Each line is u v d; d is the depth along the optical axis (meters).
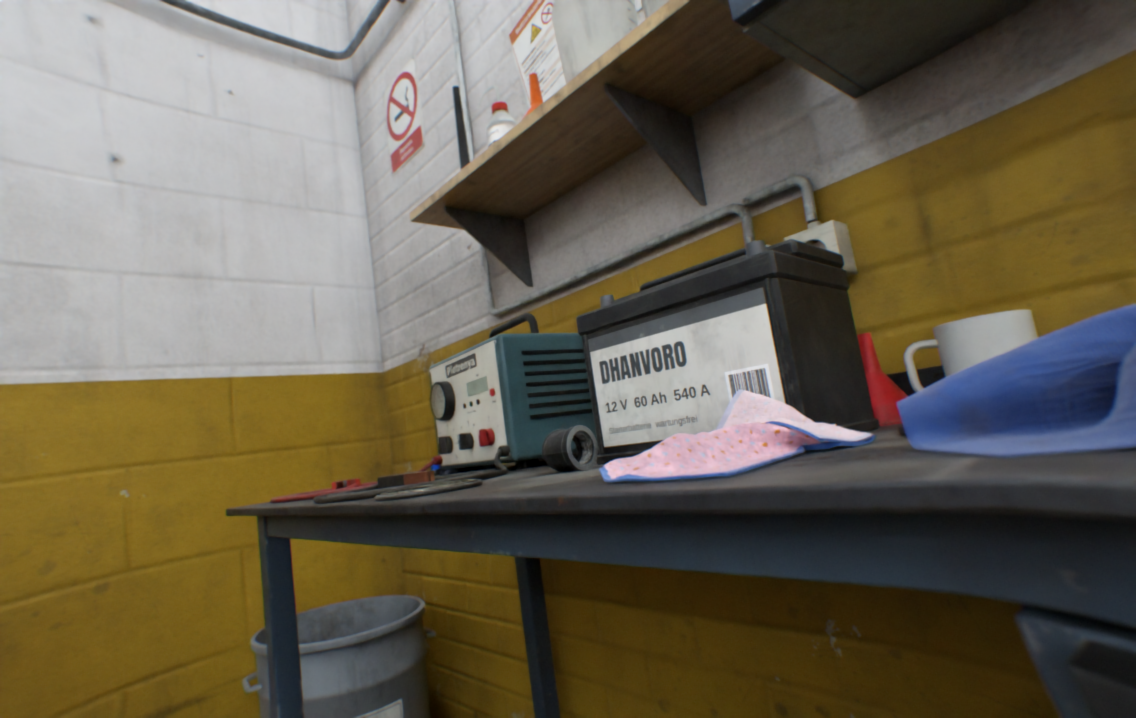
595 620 1.251
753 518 0.316
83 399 1.487
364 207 2.071
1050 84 0.696
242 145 1.848
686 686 1.077
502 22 1.461
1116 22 0.675
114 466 1.499
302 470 1.778
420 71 1.769
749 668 0.981
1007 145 0.716
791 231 0.915
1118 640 0.219
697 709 1.060
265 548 0.982
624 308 0.648
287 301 1.845
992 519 0.238
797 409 0.518
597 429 0.677
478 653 1.586
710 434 0.430
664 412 0.614
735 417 0.537
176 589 1.530
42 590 1.396
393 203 1.915
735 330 0.558
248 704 1.582
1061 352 0.312
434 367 1.072
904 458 0.296
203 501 1.603
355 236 2.029
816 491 0.246
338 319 1.936
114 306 1.562
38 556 1.399
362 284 2.012
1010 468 0.215
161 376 1.597
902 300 0.799
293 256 1.883
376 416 1.954
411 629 1.448
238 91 1.872
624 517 0.386
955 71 0.754
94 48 1.666
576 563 1.292
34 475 1.415
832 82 0.788
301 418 1.805
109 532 1.470
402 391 1.891
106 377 1.522
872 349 0.721
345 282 1.975
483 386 0.923
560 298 1.316
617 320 0.655
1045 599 0.229
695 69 0.910
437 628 1.746
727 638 1.011
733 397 0.547
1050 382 0.311
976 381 0.326
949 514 0.248
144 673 1.469
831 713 0.881
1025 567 0.232
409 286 1.844
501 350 0.881
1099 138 0.670
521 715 1.448
